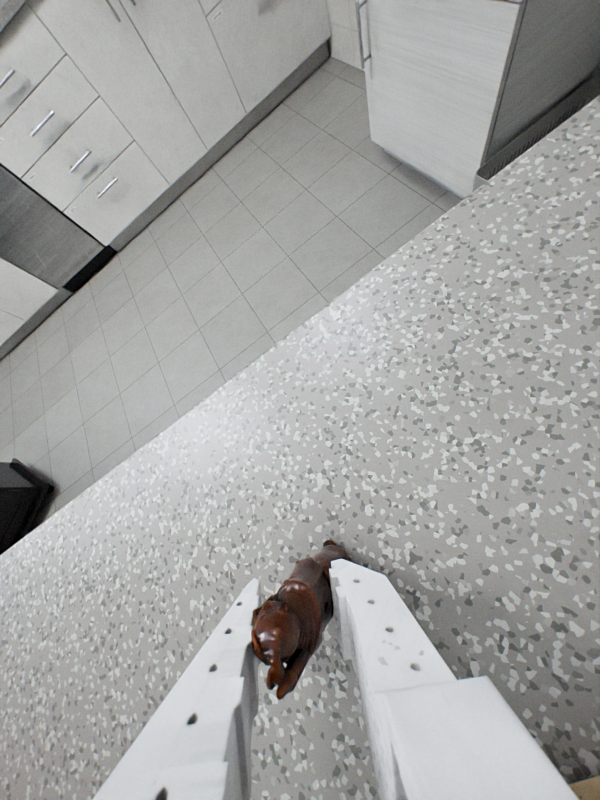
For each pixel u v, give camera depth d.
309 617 0.073
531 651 0.092
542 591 0.095
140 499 0.168
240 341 1.344
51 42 1.190
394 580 0.110
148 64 1.362
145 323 1.647
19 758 0.149
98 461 1.468
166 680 0.132
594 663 0.086
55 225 1.652
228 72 1.515
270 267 1.407
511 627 0.095
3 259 1.663
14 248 1.643
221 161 1.830
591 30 0.720
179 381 1.416
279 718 0.112
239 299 1.424
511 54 0.669
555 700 0.087
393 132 1.128
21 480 1.444
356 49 1.518
